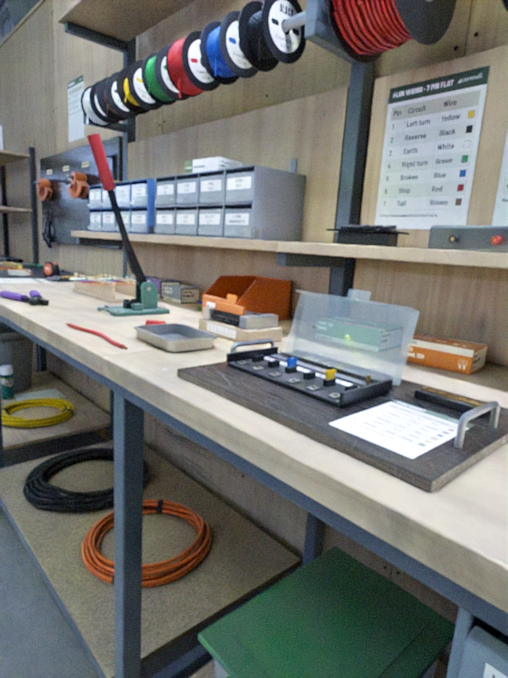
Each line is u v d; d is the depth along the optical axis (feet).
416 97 3.095
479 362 2.684
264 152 4.229
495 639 1.117
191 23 5.207
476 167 2.855
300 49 3.422
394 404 1.867
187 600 3.887
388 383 1.980
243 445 1.624
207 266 5.052
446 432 1.604
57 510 5.031
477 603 1.138
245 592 4.018
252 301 3.797
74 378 9.032
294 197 3.834
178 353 2.648
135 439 2.651
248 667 2.525
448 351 2.636
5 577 4.852
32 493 5.150
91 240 6.088
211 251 4.972
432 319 3.161
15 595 4.621
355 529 1.406
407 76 3.135
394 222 3.302
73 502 4.975
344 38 2.754
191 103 5.346
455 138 2.928
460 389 2.285
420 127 3.093
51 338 3.073
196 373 2.132
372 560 3.996
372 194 3.423
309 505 1.544
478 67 2.793
